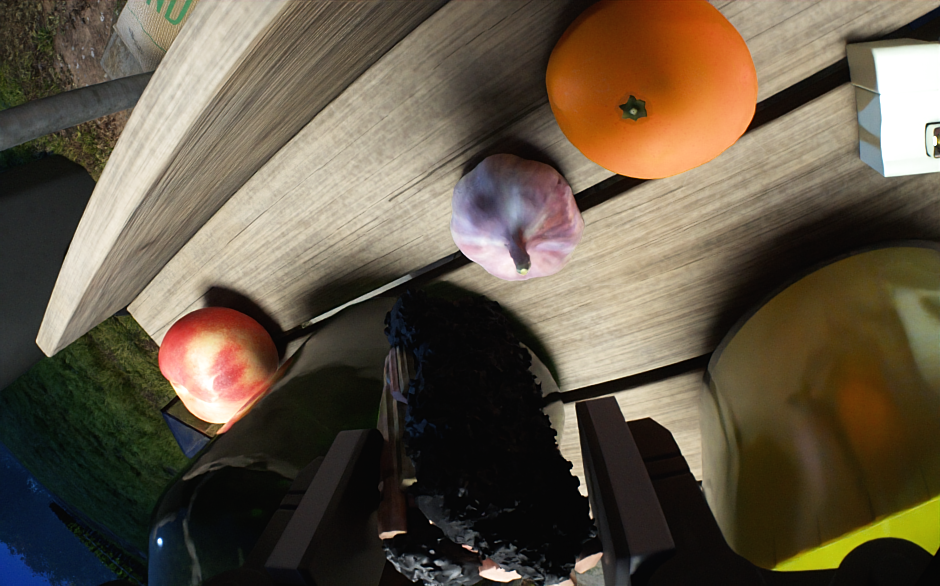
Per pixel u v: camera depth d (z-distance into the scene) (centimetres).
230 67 11.3
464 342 9.1
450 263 25.4
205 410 30.0
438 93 19.0
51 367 311.9
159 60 90.0
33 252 118.8
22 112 52.6
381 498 7.5
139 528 730.0
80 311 28.5
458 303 10.4
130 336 192.9
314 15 11.2
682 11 9.9
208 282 34.6
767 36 11.7
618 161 13.5
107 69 112.2
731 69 9.9
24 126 53.0
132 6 83.5
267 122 18.7
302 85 16.9
